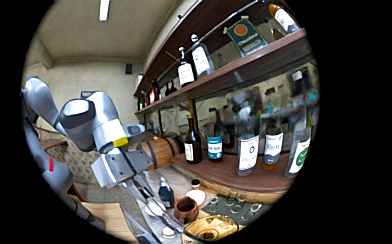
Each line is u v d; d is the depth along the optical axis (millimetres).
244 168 145
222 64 400
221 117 411
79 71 1156
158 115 1080
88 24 616
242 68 173
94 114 145
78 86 1117
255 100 257
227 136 366
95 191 492
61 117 78
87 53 1184
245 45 266
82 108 125
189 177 550
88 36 829
